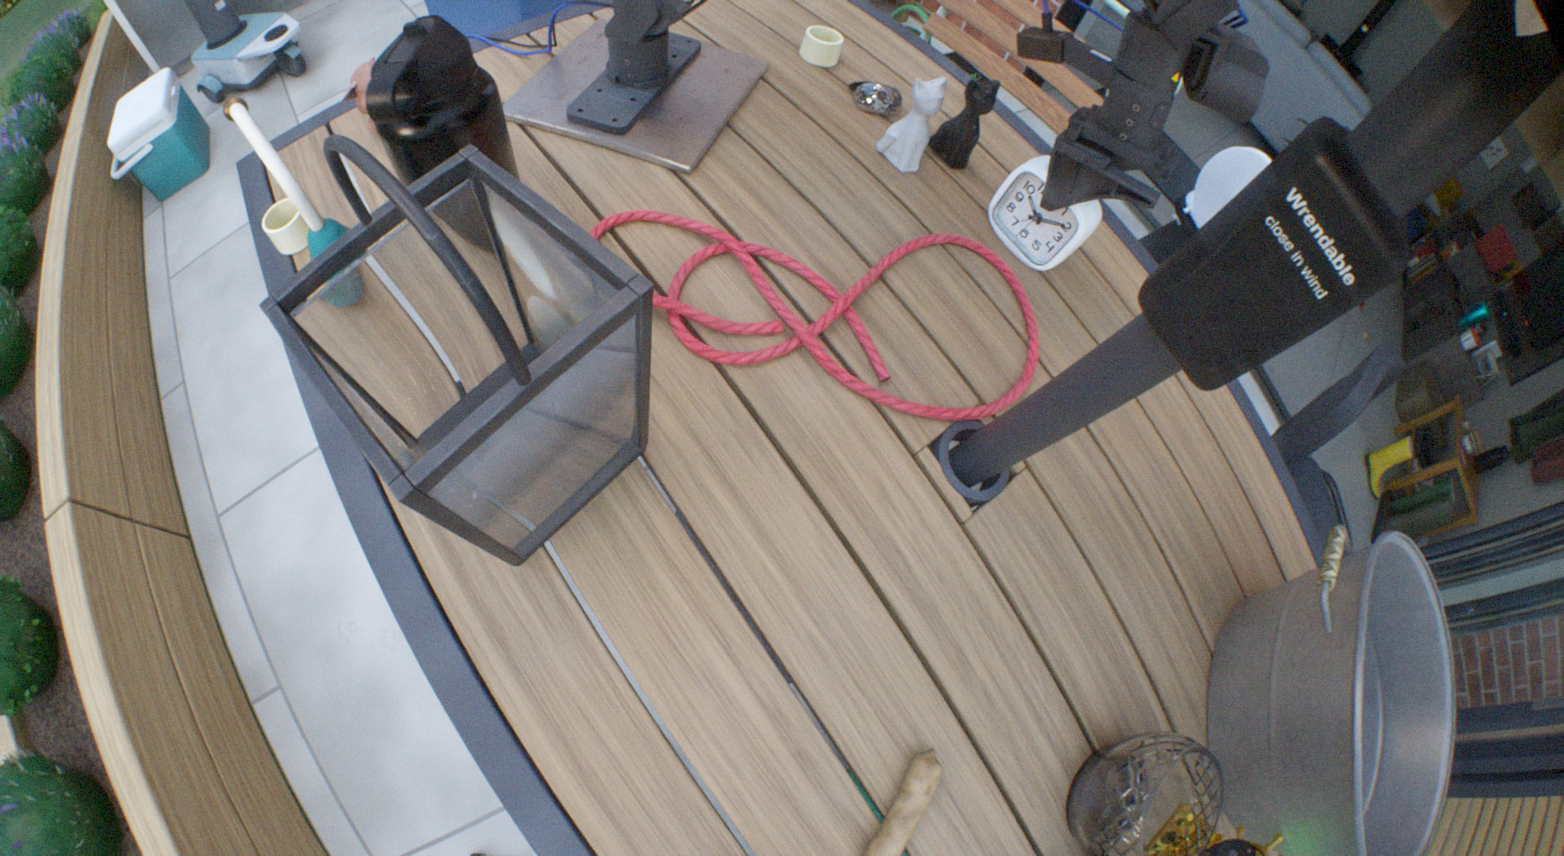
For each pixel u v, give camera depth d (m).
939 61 0.590
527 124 0.525
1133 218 1.475
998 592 0.389
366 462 0.419
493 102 0.327
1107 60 0.287
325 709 1.030
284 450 1.200
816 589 0.392
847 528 0.405
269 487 1.173
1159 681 0.360
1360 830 0.138
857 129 0.533
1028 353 0.446
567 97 0.528
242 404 1.237
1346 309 0.100
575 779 0.353
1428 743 0.164
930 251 0.483
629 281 0.223
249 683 1.038
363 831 0.953
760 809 0.346
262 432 1.214
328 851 0.935
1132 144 0.308
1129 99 0.283
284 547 1.132
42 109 1.063
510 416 0.215
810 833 0.339
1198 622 0.376
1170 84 0.251
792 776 0.352
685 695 0.370
